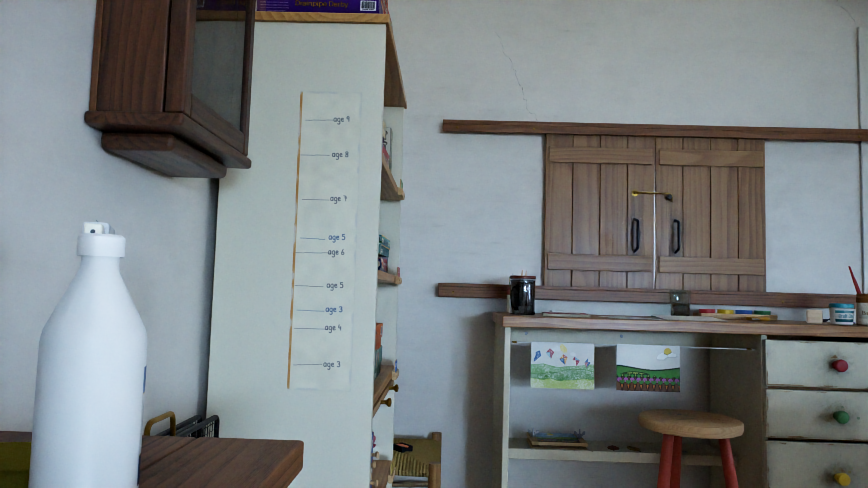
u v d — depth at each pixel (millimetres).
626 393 2457
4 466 502
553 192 2491
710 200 2480
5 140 747
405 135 2550
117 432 454
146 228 1104
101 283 466
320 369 1347
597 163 2497
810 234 2490
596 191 2488
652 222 2475
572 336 2437
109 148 945
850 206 2496
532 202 2520
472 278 2501
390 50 1556
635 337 2433
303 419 1340
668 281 2457
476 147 2541
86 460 440
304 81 1395
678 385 2084
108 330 454
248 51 1199
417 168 2539
